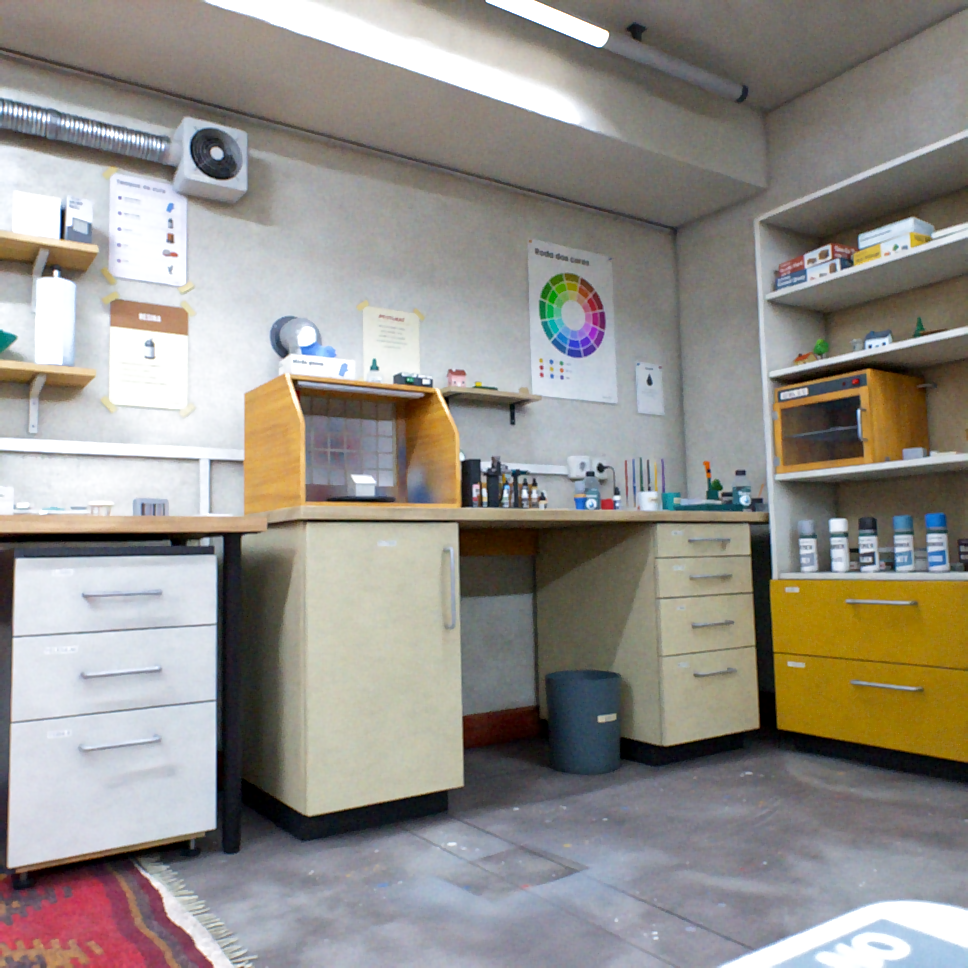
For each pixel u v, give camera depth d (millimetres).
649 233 3620
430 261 3003
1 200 2275
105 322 2392
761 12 2710
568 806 2211
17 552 1743
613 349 3444
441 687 2148
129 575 1838
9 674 1737
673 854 1840
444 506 2239
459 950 1414
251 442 2318
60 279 2200
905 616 2427
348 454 2410
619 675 2653
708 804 2199
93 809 1760
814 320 3040
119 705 1805
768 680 3241
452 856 1860
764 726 3160
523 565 3110
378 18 2400
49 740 1727
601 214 3466
